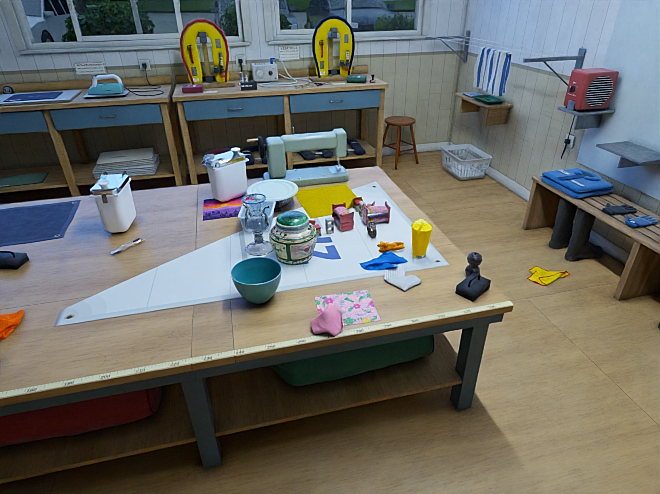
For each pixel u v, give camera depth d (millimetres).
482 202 3806
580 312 2514
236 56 4035
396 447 1789
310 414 1717
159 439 1618
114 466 1731
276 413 1712
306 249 1794
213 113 3661
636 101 2690
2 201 3934
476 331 1709
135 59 3860
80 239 2048
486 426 1870
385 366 1838
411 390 1802
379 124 4086
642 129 2677
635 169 2759
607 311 2519
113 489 1652
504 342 2309
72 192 3713
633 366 2155
